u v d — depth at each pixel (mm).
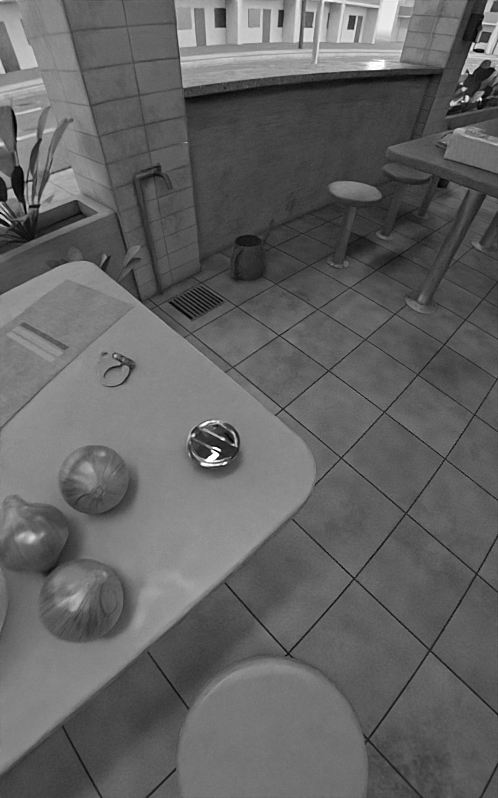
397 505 1058
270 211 2025
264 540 314
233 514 328
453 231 1305
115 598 249
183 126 1205
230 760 401
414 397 1316
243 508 331
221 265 1879
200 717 431
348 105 1823
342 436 1218
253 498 337
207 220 1742
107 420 394
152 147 1185
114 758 679
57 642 257
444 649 803
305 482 346
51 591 228
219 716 433
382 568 944
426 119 2356
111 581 256
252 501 335
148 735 710
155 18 886
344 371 1400
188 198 1462
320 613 878
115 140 1077
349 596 902
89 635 225
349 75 1575
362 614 871
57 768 661
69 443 376
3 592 274
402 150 1060
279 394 1333
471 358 1445
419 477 1113
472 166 990
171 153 1254
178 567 298
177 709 745
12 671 242
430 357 1447
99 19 803
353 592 908
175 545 310
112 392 419
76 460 291
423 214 2303
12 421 394
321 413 1278
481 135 931
